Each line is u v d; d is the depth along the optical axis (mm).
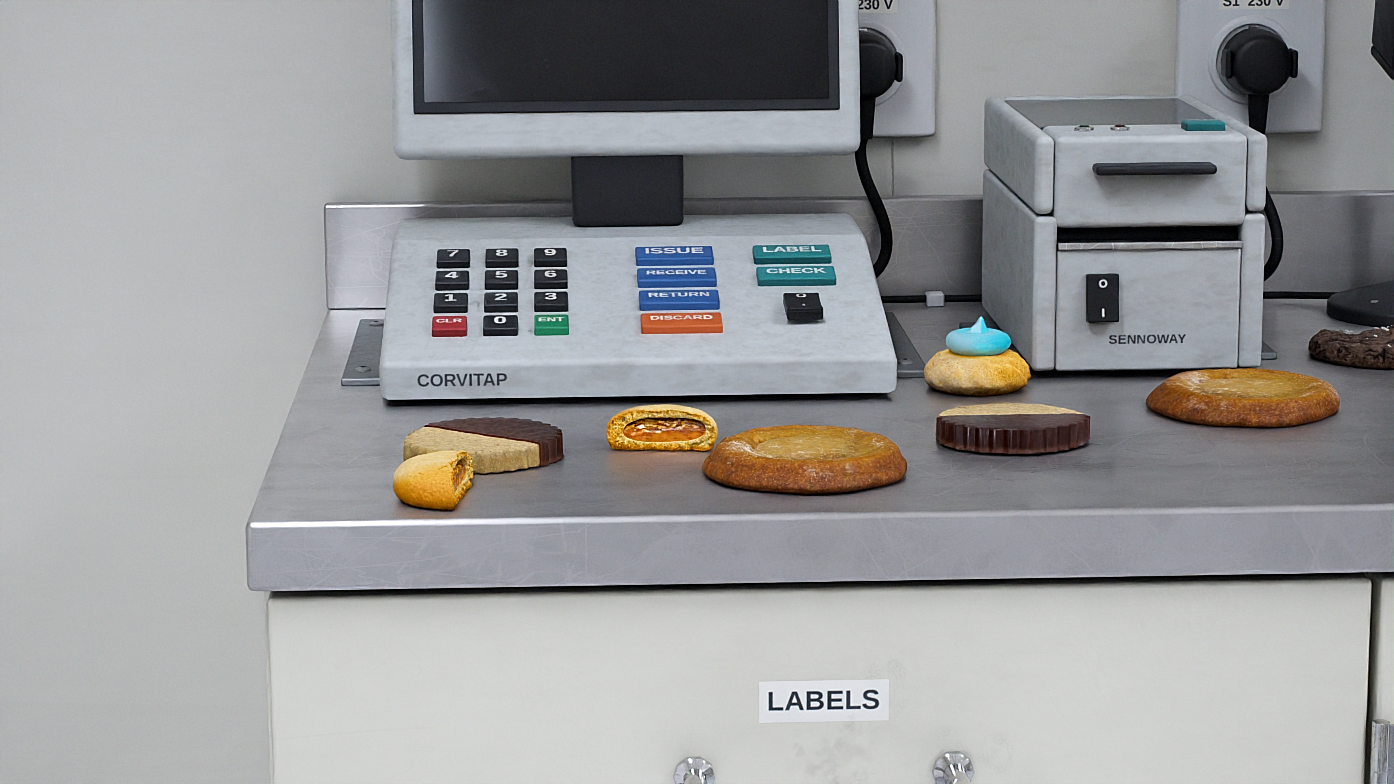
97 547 1856
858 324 1584
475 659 1343
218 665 1873
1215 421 1487
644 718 1351
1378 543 1340
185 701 1877
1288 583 1353
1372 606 1372
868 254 1671
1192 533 1335
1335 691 1363
